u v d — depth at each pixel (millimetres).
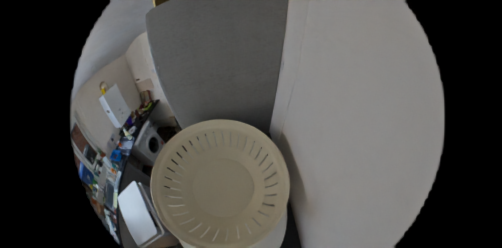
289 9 152
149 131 1552
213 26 164
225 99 289
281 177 199
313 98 147
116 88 833
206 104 288
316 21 101
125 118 1111
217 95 276
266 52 222
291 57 193
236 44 200
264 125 387
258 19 169
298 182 200
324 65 114
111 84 770
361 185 64
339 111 101
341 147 99
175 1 99
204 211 189
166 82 217
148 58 1315
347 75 83
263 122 375
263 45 210
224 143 307
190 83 237
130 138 1106
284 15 166
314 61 131
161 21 117
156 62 177
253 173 273
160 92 1881
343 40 75
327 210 104
